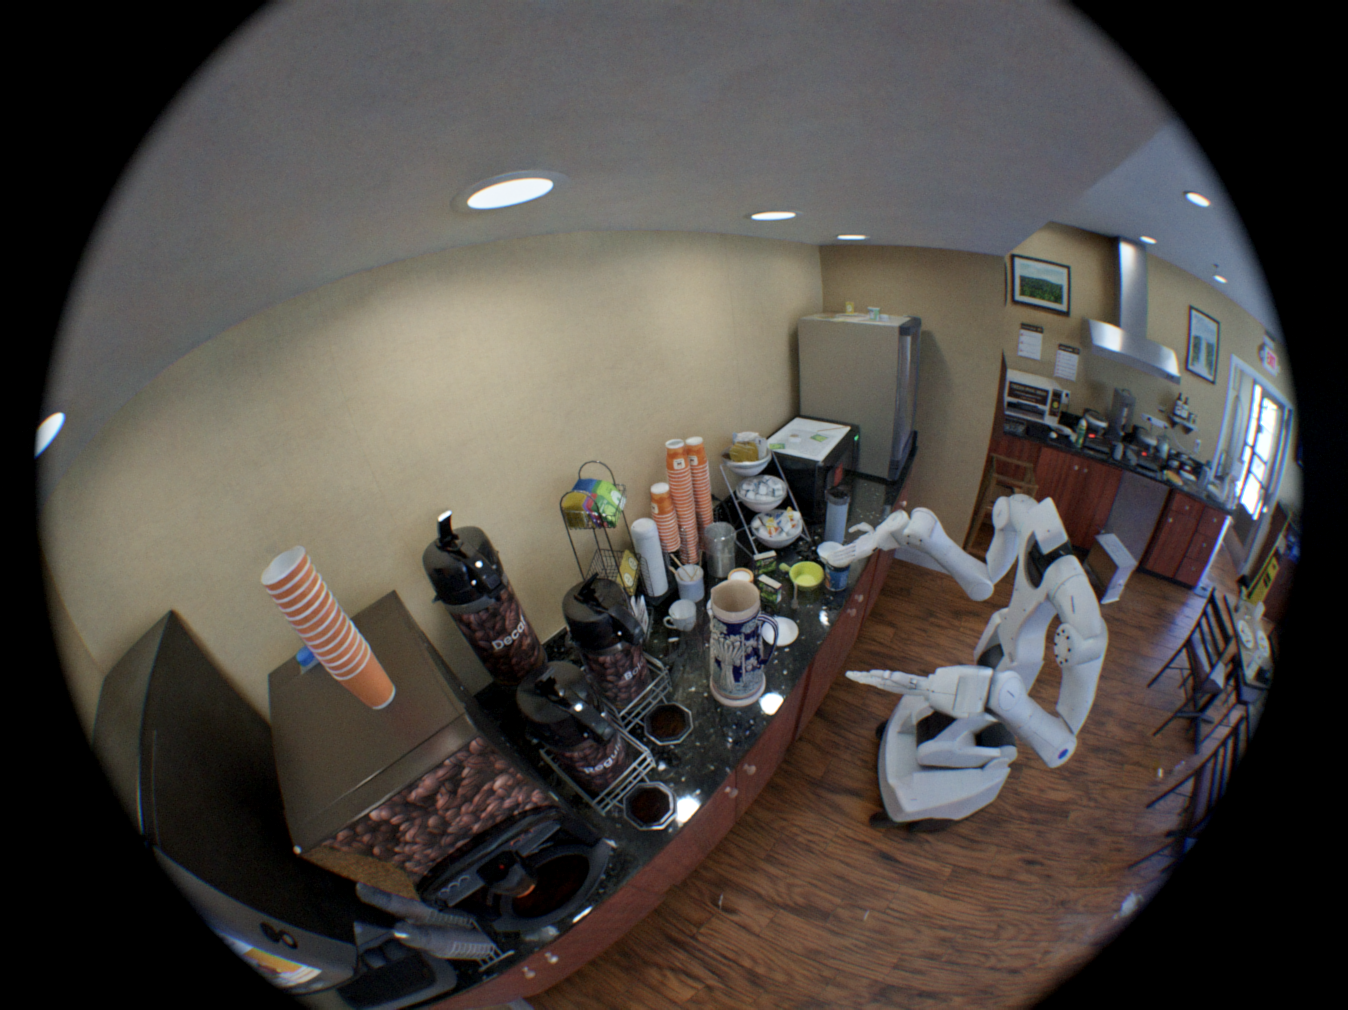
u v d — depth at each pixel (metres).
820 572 1.338
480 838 0.417
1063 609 0.489
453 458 0.823
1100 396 1.841
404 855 0.315
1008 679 0.478
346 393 0.598
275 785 0.326
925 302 1.742
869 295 1.947
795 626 1.169
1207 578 0.952
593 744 0.642
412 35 0.069
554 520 1.089
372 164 0.199
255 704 0.459
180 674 0.227
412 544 0.782
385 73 0.091
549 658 1.156
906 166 0.393
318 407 0.557
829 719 1.664
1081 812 0.617
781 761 1.431
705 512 1.474
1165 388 1.247
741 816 1.314
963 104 0.161
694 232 1.213
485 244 0.728
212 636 0.386
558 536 1.113
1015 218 0.520
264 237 0.194
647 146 0.365
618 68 0.176
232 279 0.218
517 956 0.369
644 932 0.857
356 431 0.633
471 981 0.267
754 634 0.877
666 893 1.023
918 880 0.809
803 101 0.239
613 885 0.568
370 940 0.205
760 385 1.778
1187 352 0.908
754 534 1.515
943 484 2.138
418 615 0.817
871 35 0.107
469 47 0.104
